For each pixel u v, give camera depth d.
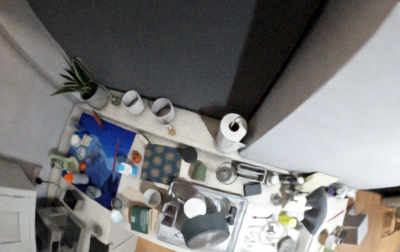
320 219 0.522
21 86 0.404
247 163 0.880
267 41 0.313
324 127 0.295
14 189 0.270
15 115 0.403
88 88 0.697
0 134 0.294
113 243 0.913
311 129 0.327
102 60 0.584
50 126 0.725
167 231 0.814
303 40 0.285
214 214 0.680
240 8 0.254
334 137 0.314
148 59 0.517
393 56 0.074
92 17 0.326
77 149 0.931
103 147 0.945
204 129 0.844
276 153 0.597
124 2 0.278
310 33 0.248
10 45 0.216
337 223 0.818
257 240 0.973
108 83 0.828
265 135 0.460
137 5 0.288
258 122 0.575
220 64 0.450
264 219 1.026
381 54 0.087
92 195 0.772
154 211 0.847
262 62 0.385
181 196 0.879
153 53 0.477
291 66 0.347
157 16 0.321
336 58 0.158
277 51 0.329
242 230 0.831
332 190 0.736
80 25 0.359
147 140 0.899
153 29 0.369
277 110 0.392
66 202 0.729
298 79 0.292
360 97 0.168
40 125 0.630
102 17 0.329
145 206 0.852
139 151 0.949
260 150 0.627
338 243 0.650
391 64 0.085
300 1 0.186
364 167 0.401
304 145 0.428
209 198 0.852
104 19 0.338
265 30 0.286
